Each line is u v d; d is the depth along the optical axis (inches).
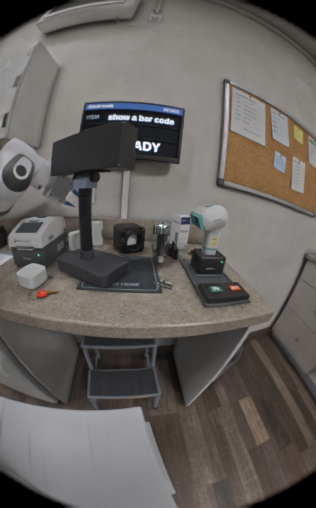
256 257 33.28
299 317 35.65
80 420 3.61
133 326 10.19
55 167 11.94
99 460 2.10
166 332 10.75
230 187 25.96
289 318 39.61
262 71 14.22
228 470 8.84
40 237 13.41
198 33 9.72
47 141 18.58
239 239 30.74
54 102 15.41
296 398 21.78
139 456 2.58
